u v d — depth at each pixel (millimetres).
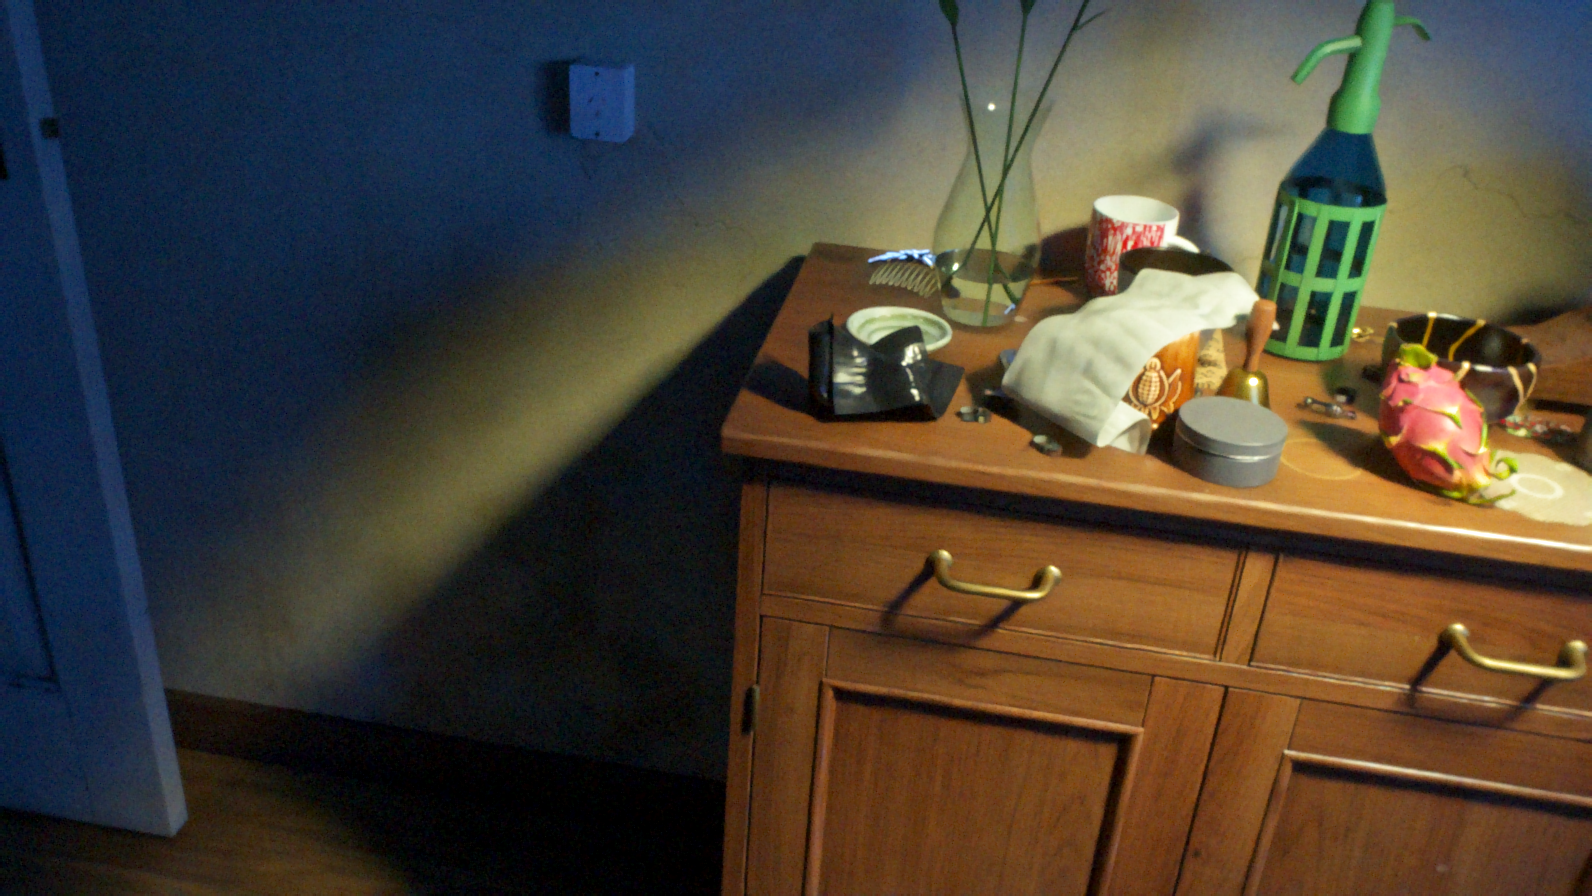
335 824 1961
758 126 1506
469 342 1692
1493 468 1143
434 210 1620
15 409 1615
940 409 1169
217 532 1897
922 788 1288
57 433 1621
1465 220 1422
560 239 1608
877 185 1513
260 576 1919
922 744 1264
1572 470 1145
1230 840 1244
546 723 1950
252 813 1971
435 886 1872
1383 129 1395
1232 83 1401
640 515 1763
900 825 1313
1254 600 1128
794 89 1481
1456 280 1451
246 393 1784
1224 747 1199
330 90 1574
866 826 1321
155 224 1694
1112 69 1415
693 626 1828
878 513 1154
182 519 1897
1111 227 1364
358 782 2038
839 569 1185
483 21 1507
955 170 1490
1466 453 1070
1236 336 1360
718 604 1805
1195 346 1129
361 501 1830
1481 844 1207
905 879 1343
